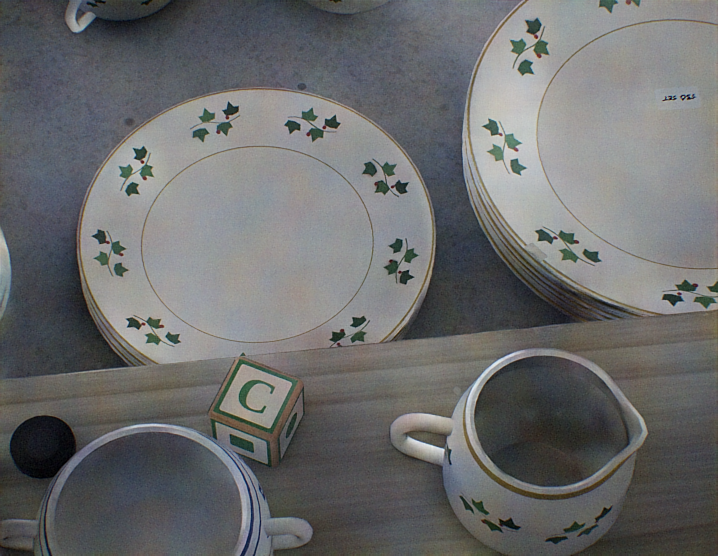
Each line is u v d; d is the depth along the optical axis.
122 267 1.029
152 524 0.829
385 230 1.044
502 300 1.060
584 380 0.810
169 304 1.022
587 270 1.012
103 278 1.020
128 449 0.826
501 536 0.788
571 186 1.052
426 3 1.168
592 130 1.072
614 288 1.004
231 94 1.081
